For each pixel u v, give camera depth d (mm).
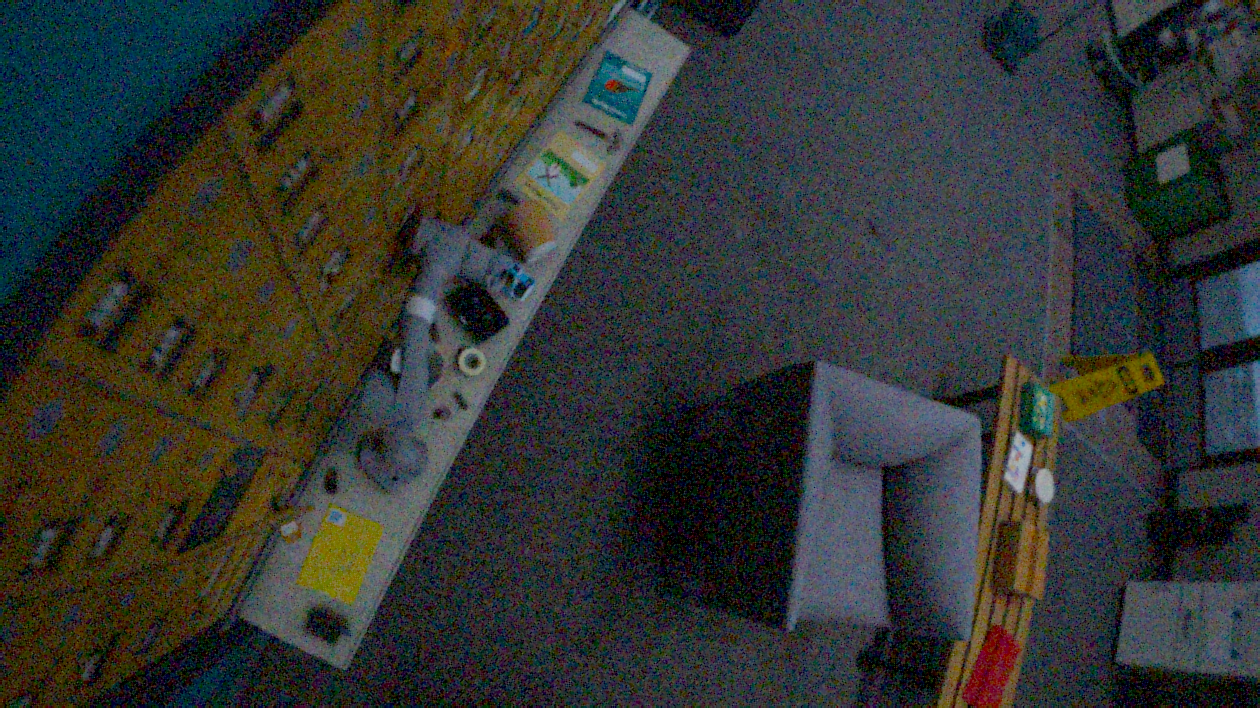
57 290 201
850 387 1531
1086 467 3061
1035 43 3768
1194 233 4074
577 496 1891
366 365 1005
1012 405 2229
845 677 2092
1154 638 2586
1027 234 3389
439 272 735
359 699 1474
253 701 1358
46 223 181
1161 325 3983
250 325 439
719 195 2448
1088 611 2782
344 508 1015
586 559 1847
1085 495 2996
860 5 3330
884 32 3346
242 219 342
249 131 296
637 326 2138
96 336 246
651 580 1910
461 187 965
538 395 1930
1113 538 3031
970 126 3448
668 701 1817
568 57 1199
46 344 209
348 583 981
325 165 421
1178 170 3885
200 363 381
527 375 1933
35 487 237
